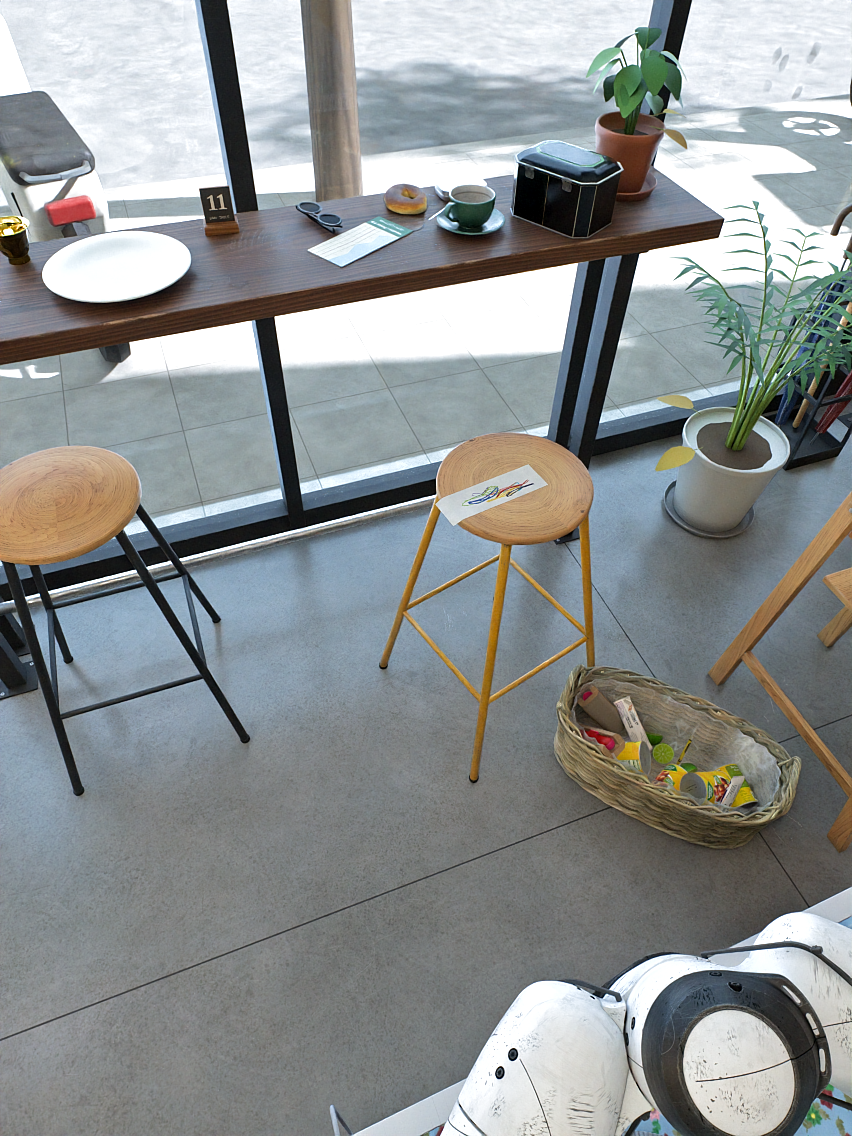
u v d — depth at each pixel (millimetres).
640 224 1620
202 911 1678
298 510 2388
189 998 1566
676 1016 490
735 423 2258
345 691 2057
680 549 2427
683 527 2474
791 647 2181
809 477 2666
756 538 2465
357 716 2007
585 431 2122
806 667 2136
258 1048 1510
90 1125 1424
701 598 2295
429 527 1648
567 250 1562
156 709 2010
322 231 1572
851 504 1451
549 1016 544
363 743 1955
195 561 2052
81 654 2120
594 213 1539
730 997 490
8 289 1397
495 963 1620
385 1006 1563
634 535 2464
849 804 1711
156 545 2289
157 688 1735
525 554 2400
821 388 2916
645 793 1715
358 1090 1467
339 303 1462
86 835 1785
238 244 1528
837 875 1756
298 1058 1500
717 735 1855
